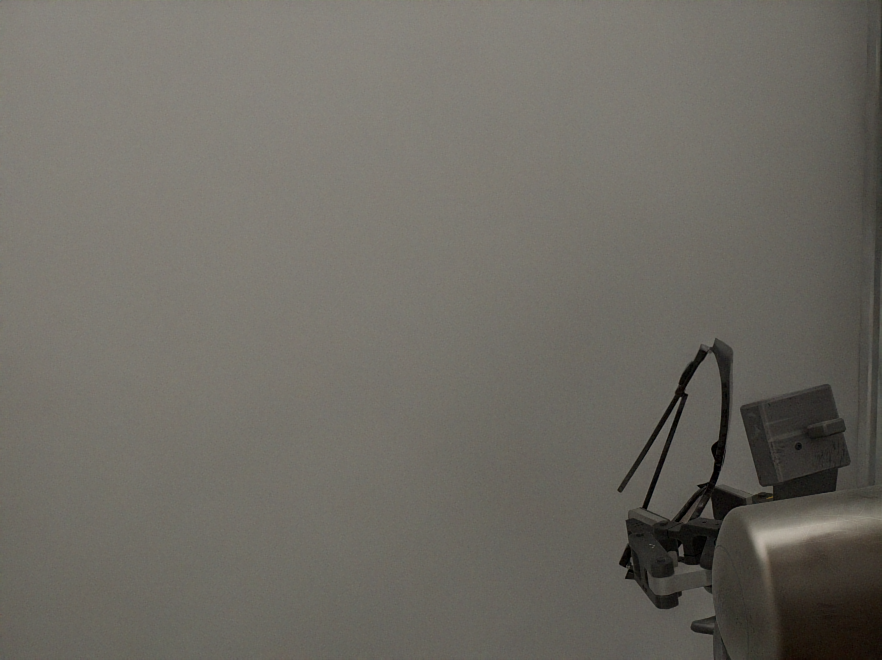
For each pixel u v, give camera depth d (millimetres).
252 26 1118
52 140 1090
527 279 1265
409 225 1211
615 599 1399
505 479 1316
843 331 1403
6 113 1073
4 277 1107
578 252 1275
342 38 1145
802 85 1306
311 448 1239
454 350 1260
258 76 1131
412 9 1159
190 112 1120
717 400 1374
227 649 1267
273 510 1243
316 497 1254
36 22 1062
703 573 1167
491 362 1276
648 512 1253
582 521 1360
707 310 1341
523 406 1301
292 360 1210
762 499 1225
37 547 1178
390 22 1155
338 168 1175
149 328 1158
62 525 1180
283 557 1260
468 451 1294
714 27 1258
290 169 1161
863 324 1403
